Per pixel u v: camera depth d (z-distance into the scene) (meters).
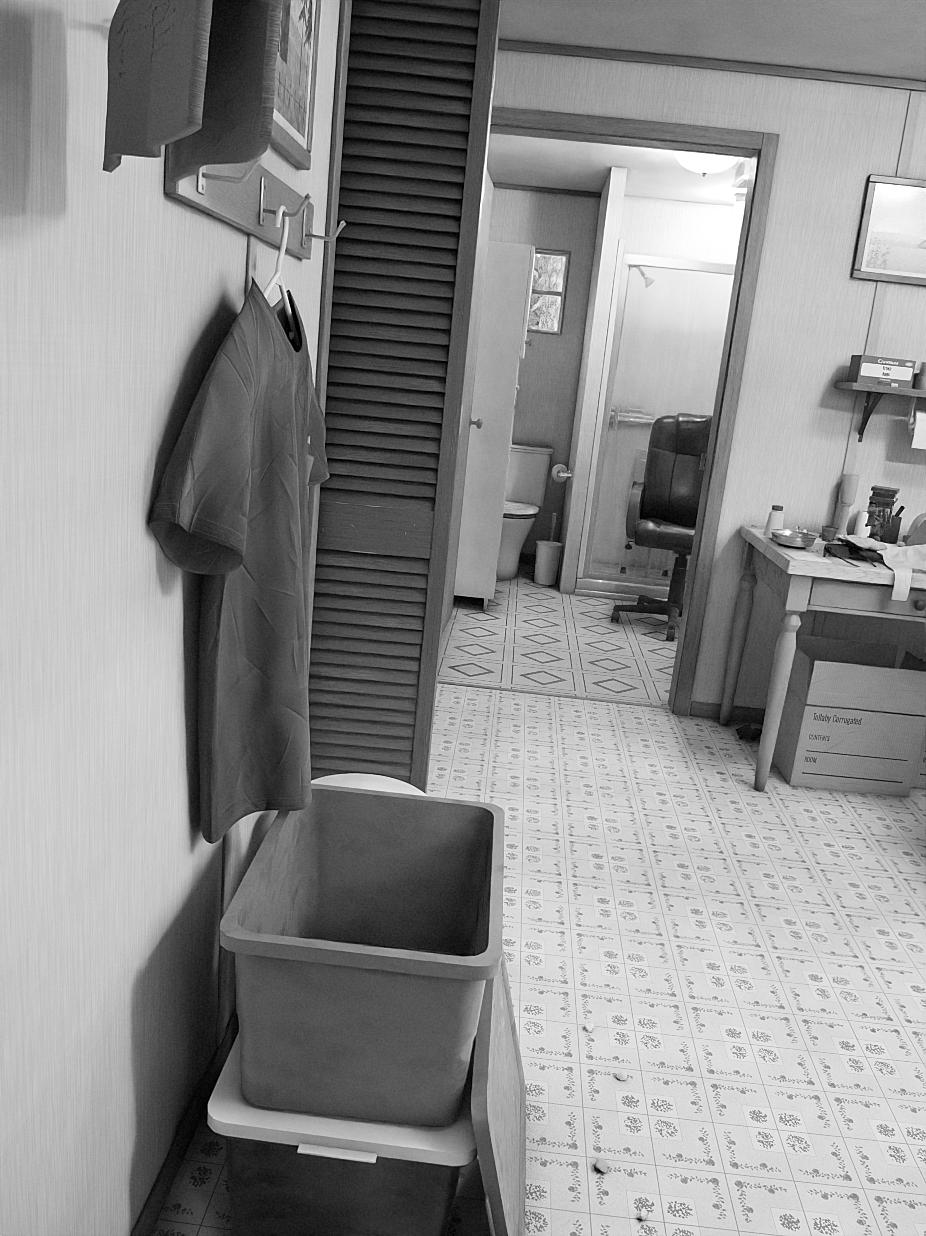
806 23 2.817
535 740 3.390
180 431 1.174
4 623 0.805
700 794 3.077
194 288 1.165
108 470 0.979
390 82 1.837
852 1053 1.914
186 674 1.301
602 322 5.289
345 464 2.020
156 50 0.616
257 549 1.342
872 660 3.418
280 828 1.453
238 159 0.664
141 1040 1.271
